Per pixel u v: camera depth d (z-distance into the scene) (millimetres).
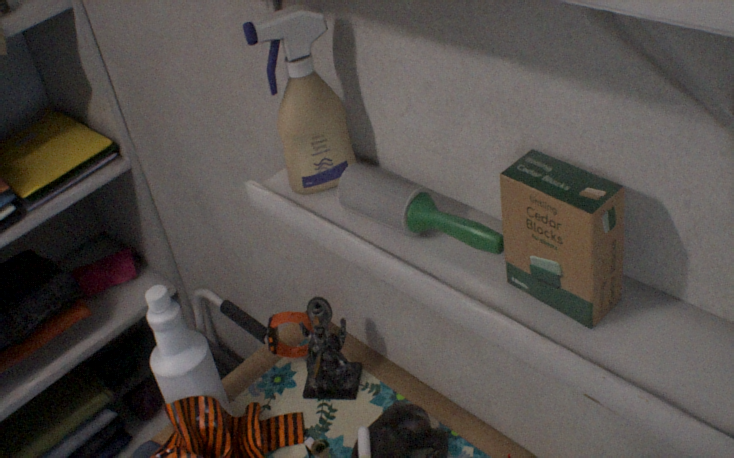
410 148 976
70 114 1822
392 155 1011
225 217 1503
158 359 1136
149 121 1549
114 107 1615
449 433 1153
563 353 724
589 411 967
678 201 721
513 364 1038
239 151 1325
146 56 1414
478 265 862
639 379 710
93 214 2060
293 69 939
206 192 1512
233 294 1669
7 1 1531
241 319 1639
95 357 2198
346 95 1022
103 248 2032
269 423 1220
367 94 988
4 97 1811
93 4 1475
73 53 1617
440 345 1150
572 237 722
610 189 713
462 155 911
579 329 767
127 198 1813
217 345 1916
